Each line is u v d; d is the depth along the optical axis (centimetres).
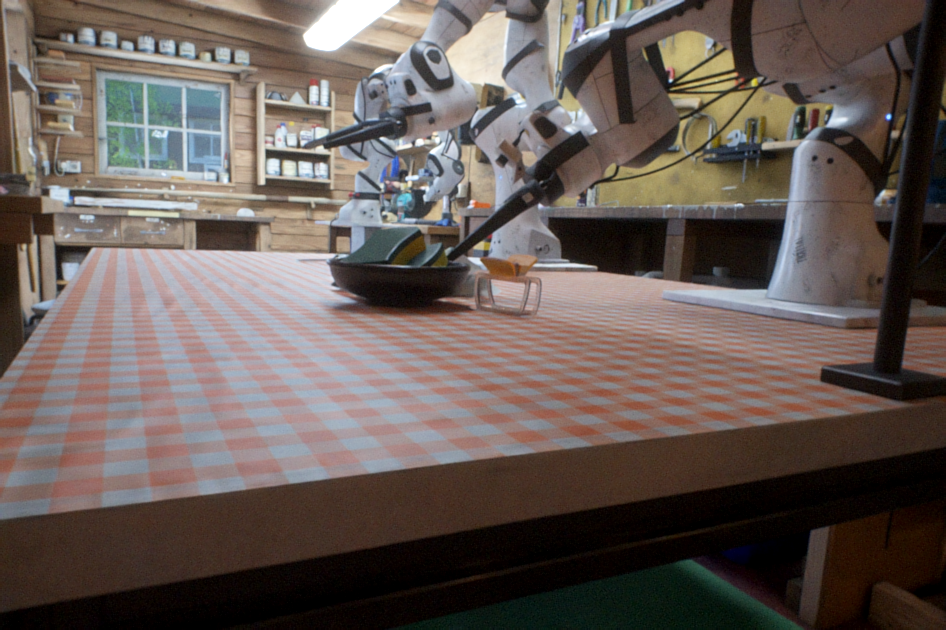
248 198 522.5
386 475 27.8
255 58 517.5
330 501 26.9
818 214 94.5
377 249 80.1
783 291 97.9
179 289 89.5
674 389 45.0
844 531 155.6
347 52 535.3
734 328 76.7
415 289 78.1
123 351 48.9
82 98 473.3
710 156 246.4
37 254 427.3
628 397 42.2
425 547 30.4
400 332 63.1
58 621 24.2
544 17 166.5
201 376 42.5
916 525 168.5
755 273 230.3
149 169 507.8
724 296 101.1
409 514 28.6
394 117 134.6
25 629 24.7
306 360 48.7
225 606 27.8
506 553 33.7
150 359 46.7
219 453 29.0
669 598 124.9
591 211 229.5
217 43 504.5
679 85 88.6
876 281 93.5
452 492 29.4
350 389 40.9
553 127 93.7
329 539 27.2
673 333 70.7
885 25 62.6
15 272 130.6
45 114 465.3
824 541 156.2
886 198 169.8
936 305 167.1
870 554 161.8
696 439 35.4
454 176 299.7
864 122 92.4
